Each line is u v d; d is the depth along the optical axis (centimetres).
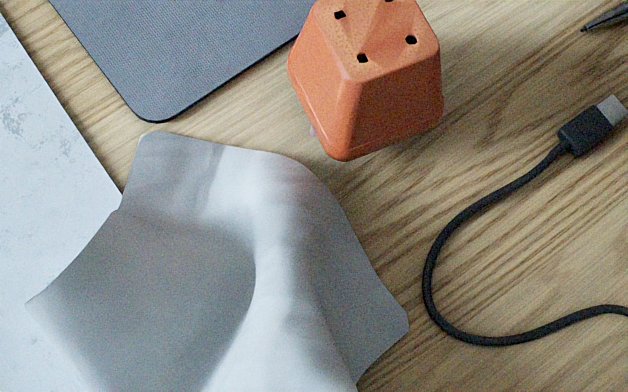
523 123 43.8
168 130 42.2
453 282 40.8
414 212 41.8
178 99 42.3
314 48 38.1
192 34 43.5
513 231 41.9
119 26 43.4
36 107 41.7
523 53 45.1
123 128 42.0
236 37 43.7
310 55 38.8
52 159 40.9
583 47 45.6
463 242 41.5
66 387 37.5
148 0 44.0
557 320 40.2
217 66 43.1
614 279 41.5
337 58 36.5
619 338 40.5
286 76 43.6
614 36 46.0
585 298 41.0
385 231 41.4
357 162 42.4
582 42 45.7
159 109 42.1
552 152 42.8
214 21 43.9
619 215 42.6
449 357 39.6
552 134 43.7
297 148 42.4
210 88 42.6
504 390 39.3
